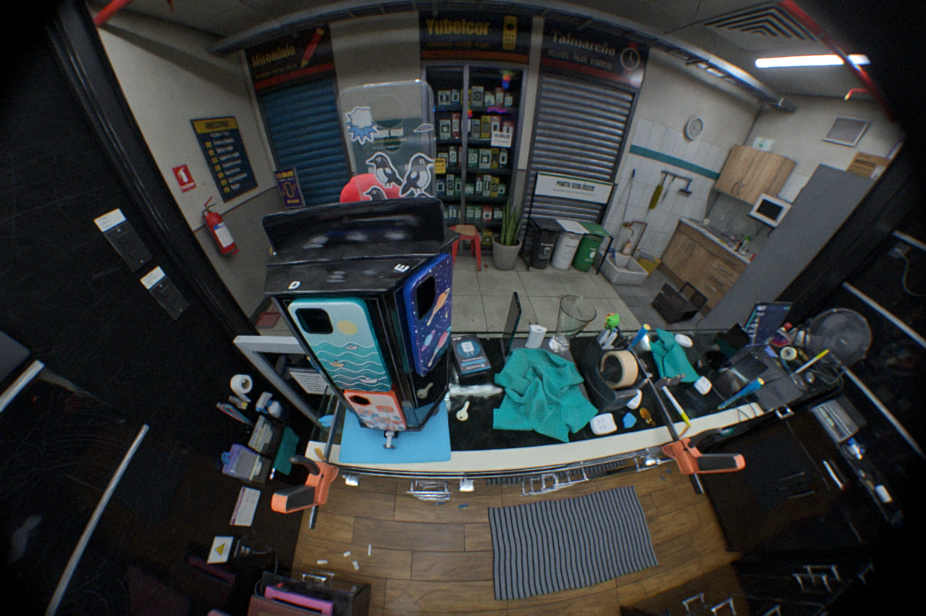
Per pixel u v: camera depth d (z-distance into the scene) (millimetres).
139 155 303
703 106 1331
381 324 221
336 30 1199
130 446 321
